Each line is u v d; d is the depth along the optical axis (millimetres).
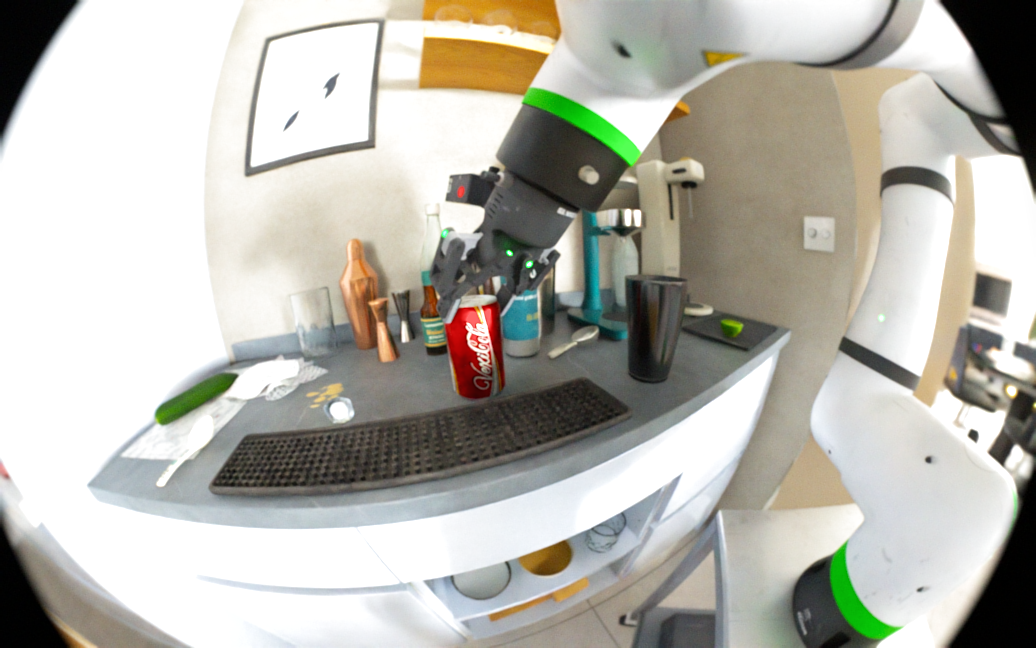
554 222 197
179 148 204
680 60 53
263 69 275
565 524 286
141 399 164
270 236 450
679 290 263
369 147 475
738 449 528
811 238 356
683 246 793
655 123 131
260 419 247
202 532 117
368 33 349
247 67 256
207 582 119
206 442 168
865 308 125
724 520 242
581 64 104
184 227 286
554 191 166
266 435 209
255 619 160
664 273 687
